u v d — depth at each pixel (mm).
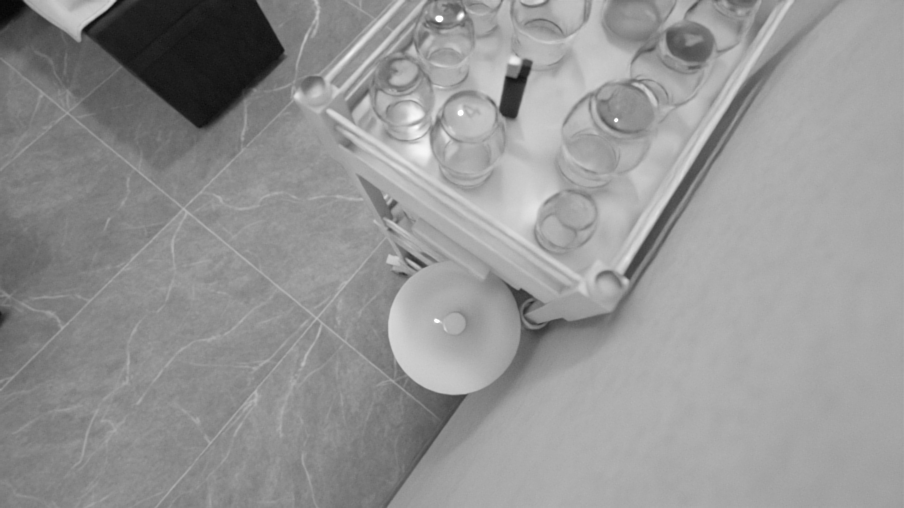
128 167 1201
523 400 439
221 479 985
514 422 411
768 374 144
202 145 1221
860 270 138
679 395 184
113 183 1187
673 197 446
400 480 945
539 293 376
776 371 142
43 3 854
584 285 294
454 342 519
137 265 1123
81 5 849
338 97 337
